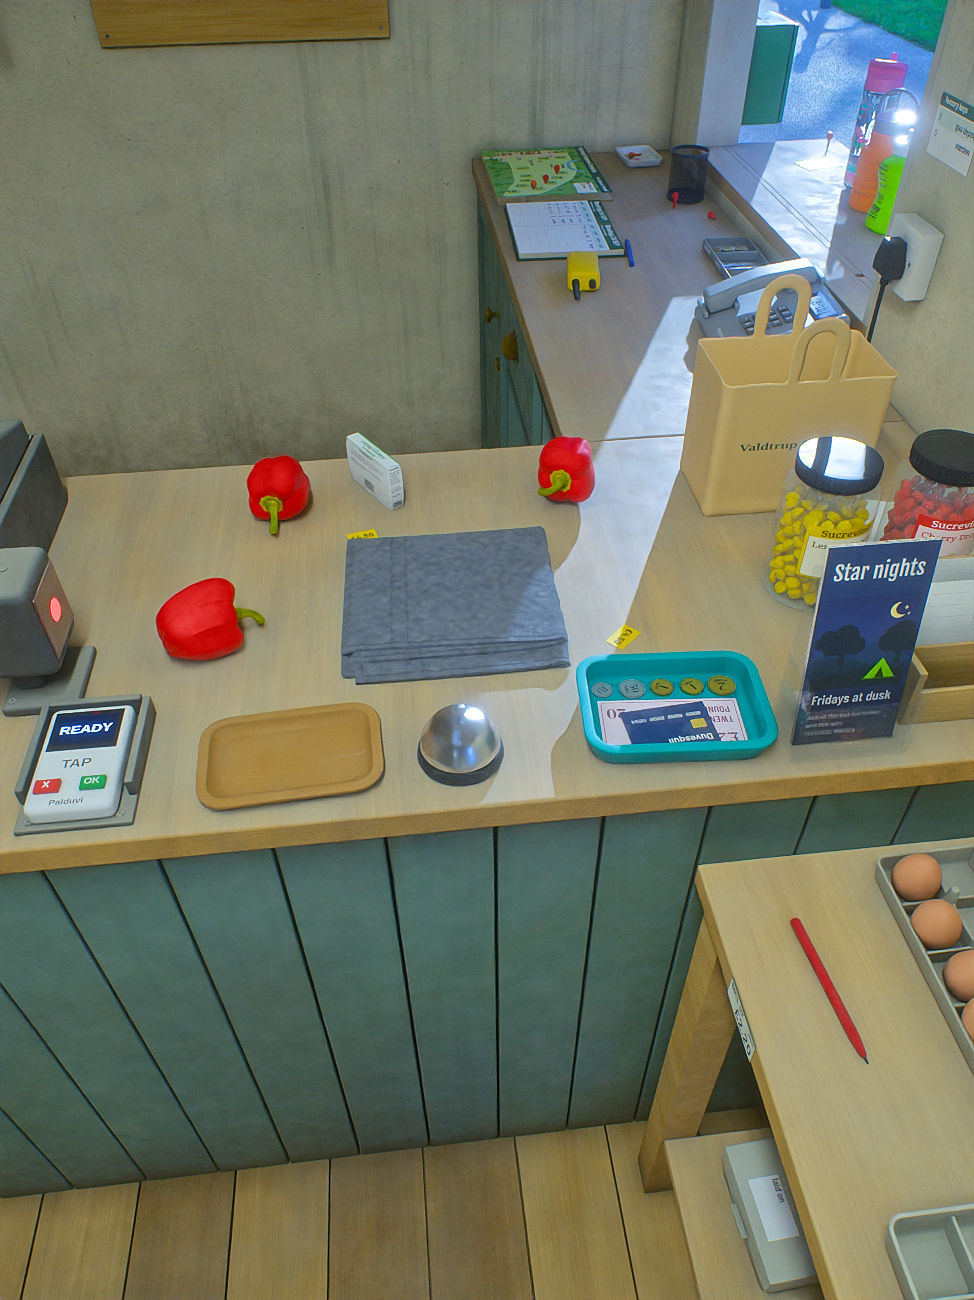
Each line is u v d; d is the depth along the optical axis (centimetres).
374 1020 118.7
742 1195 118.1
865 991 84.1
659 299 167.2
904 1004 83.2
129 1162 140.7
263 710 93.9
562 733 91.2
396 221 240.2
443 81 220.1
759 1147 122.2
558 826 94.9
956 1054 79.9
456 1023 121.8
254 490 113.9
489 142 230.0
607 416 136.6
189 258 240.8
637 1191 144.7
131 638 102.1
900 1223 68.5
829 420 110.1
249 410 271.0
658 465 126.7
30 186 225.5
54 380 258.7
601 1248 139.1
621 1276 136.5
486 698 94.8
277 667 98.5
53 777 84.0
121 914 97.0
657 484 123.3
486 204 206.8
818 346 116.9
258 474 114.1
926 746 89.5
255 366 262.3
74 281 241.5
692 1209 123.2
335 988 112.2
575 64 220.7
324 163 229.2
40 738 88.3
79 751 86.2
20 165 222.3
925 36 774.7
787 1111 76.6
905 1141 74.8
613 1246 139.3
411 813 84.5
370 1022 119.0
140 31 205.6
